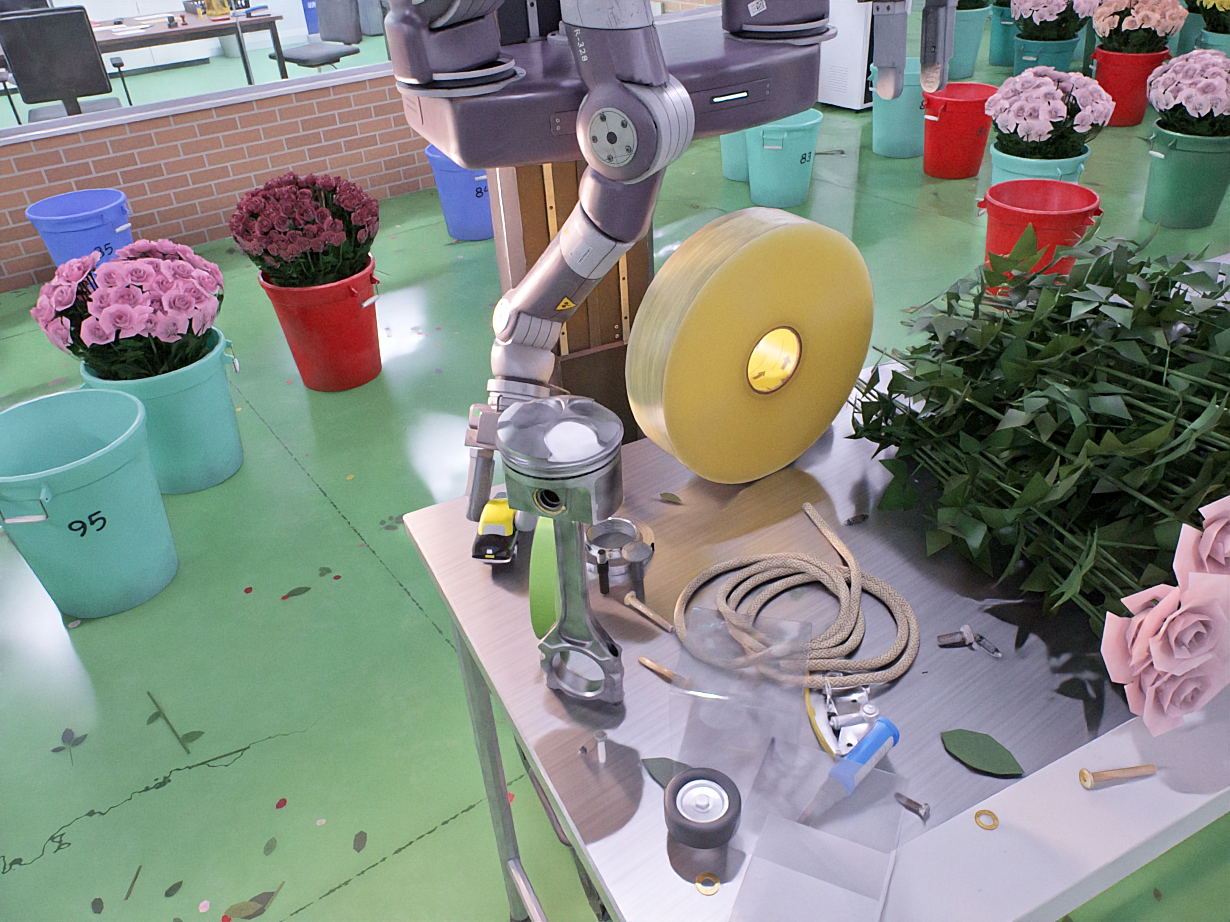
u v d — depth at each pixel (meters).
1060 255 1.111
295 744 1.928
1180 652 0.739
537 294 0.996
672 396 1.006
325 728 1.960
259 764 1.890
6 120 7.119
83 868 1.713
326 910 1.619
